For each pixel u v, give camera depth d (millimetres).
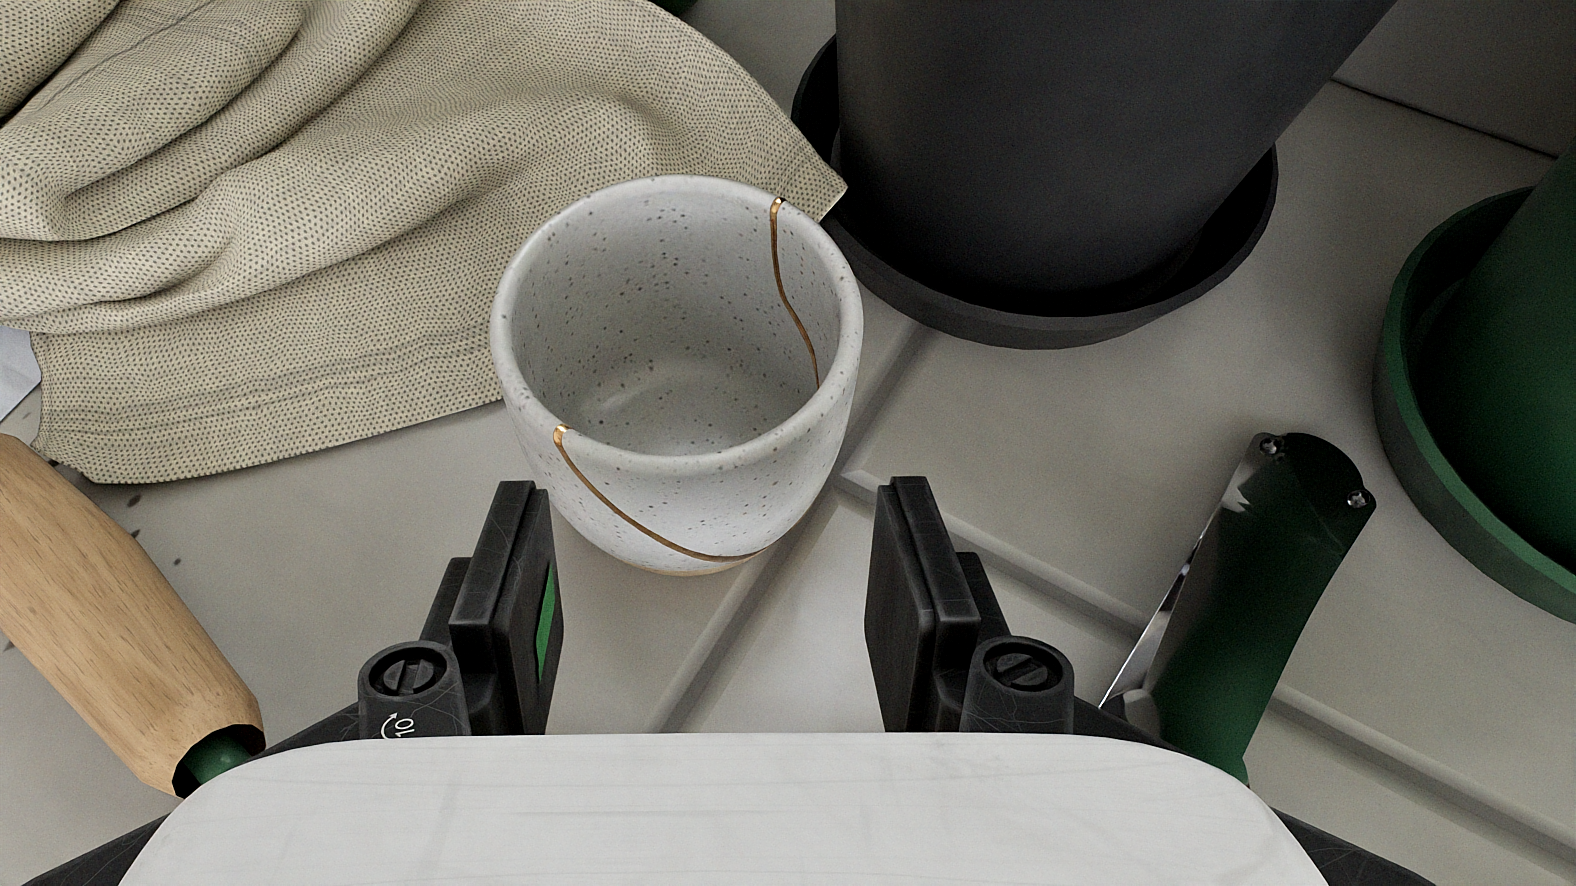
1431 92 262
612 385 229
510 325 177
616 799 79
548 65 280
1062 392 235
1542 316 184
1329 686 205
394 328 244
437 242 255
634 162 257
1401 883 97
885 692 146
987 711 109
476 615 121
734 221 194
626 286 211
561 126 252
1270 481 218
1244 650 184
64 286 232
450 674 115
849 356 170
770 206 185
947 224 217
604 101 255
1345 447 227
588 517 187
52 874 101
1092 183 191
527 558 135
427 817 78
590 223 190
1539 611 210
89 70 259
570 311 205
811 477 184
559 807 78
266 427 234
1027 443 230
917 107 194
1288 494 217
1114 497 224
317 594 219
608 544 196
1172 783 80
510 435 234
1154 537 220
